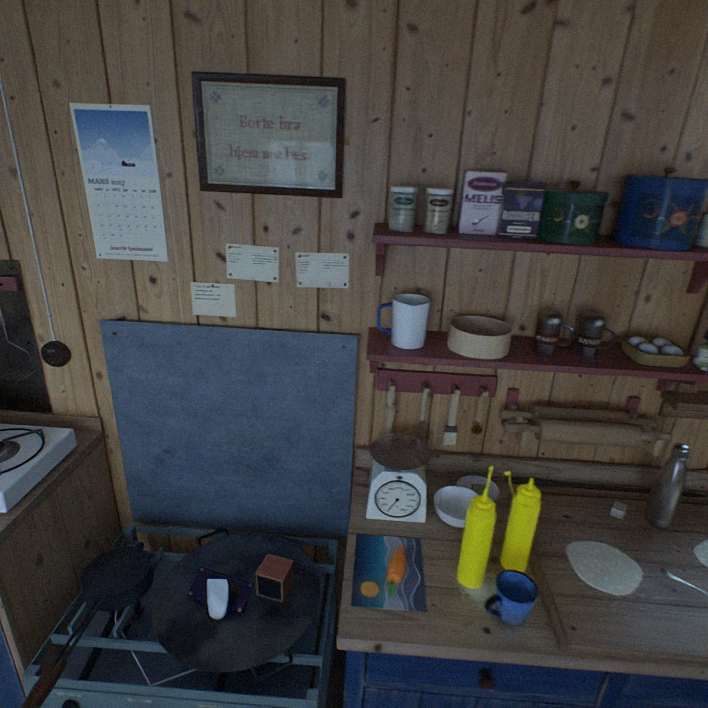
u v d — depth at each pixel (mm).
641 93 1181
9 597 1243
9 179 1342
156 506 1714
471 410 1536
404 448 1376
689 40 1135
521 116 1215
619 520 1391
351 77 1202
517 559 1206
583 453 1573
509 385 1495
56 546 1421
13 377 1491
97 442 1602
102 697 1190
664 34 1134
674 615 1107
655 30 1132
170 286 1434
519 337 1417
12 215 1380
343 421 1541
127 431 1600
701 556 1273
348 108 1229
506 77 1184
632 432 1343
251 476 1642
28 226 1389
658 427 1522
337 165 1265
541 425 1355
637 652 1026
